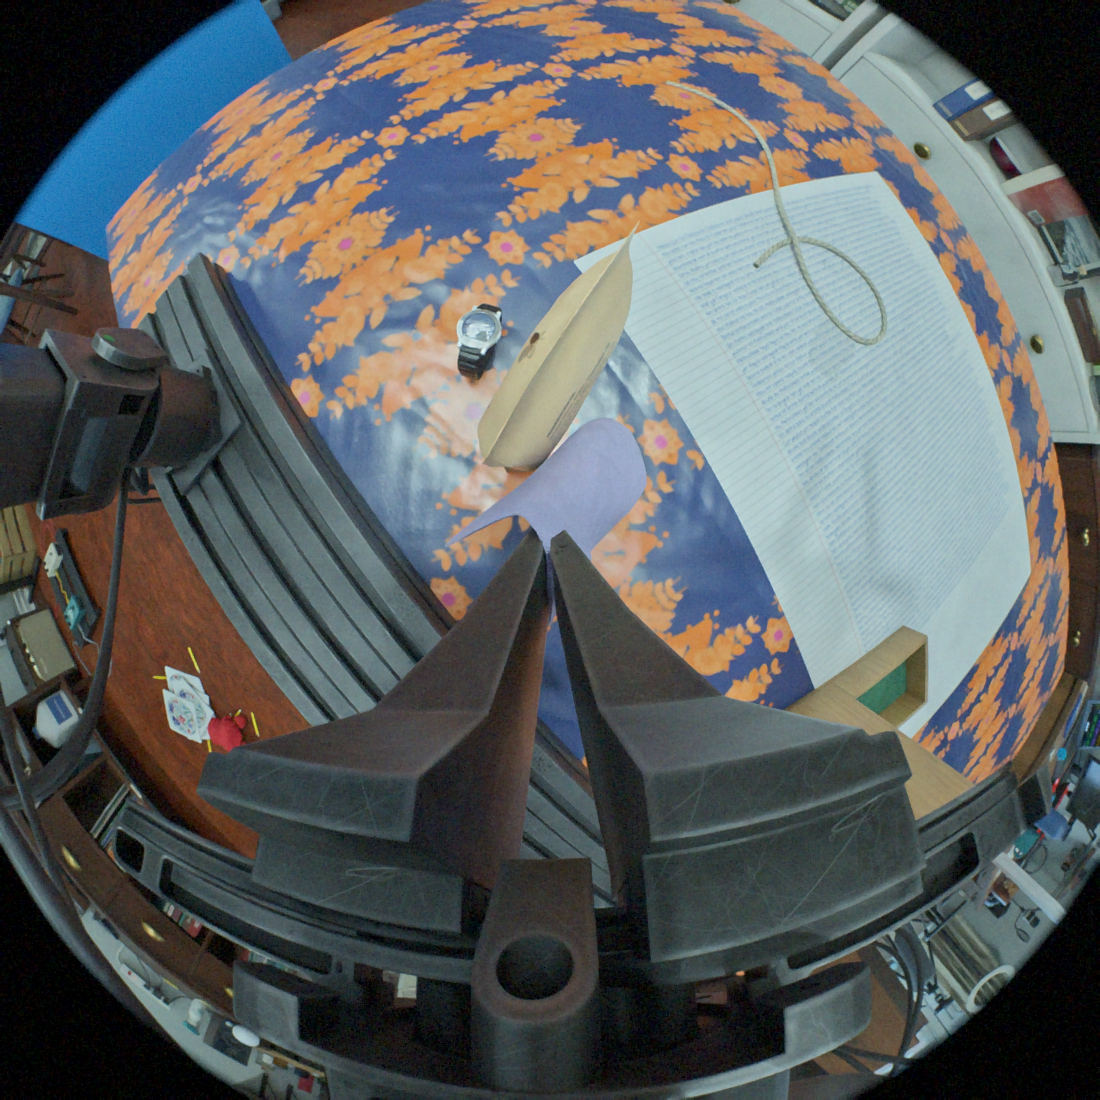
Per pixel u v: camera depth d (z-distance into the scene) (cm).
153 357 12.5
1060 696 49.2
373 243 24.3
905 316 27.5
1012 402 29.7
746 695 30.7
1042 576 33.9
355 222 23.9
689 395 27.4
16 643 59.9
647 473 27.9
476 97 22.4
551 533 9.5
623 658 6.1
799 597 29.9
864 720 24.6
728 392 27.5
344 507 23.0
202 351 20.1
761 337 27.1
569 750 29.9
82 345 8.6
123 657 96.3
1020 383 29.5
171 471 20.4
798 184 25.2
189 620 97.0
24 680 61.7
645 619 29.2
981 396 29.1
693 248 25.9
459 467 27.1
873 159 24.6
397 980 112.0
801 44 22.3
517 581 8.0
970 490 30.3
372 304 25.1
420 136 22.9
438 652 6.4
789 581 29.7
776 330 27.1
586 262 25.7
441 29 19.6
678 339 26.8
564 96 22.9
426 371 26.1
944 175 25.9
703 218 25.5
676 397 27.3
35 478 6.9
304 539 23.0
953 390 28.8
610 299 11.3
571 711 29.8
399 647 24.2
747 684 30.6
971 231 30.0
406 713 5.3
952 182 25.6
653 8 19.7
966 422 29.3
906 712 29.5
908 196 25.4
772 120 23.9
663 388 27.2
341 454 26.4
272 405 21.7
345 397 25.9
